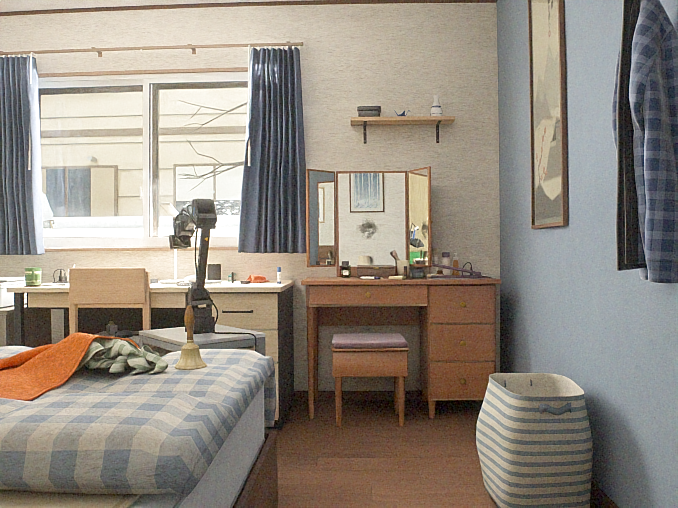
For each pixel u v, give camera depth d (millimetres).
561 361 2435
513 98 3158
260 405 1717
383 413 3233
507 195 3314
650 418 1672
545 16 2555
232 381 1435
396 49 3518
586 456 1909
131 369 1619
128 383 1369
